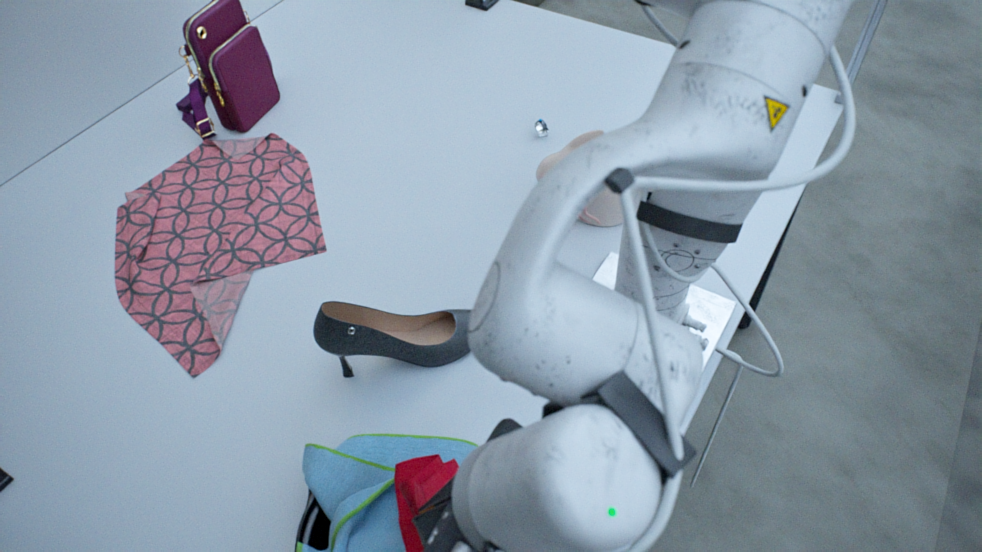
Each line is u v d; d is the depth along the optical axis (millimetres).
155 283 1074
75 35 1251
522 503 357
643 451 361
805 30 388
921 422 1650
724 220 649
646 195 660
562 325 369
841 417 1666
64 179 1243
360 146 1271
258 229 1131
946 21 2752
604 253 1081
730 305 989
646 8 604
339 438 894
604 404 378
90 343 1007
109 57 1320
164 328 1018
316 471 768
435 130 1293
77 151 1293
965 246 1997
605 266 1044
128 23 1327
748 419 1672
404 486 622
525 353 370
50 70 1237
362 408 921
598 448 350
